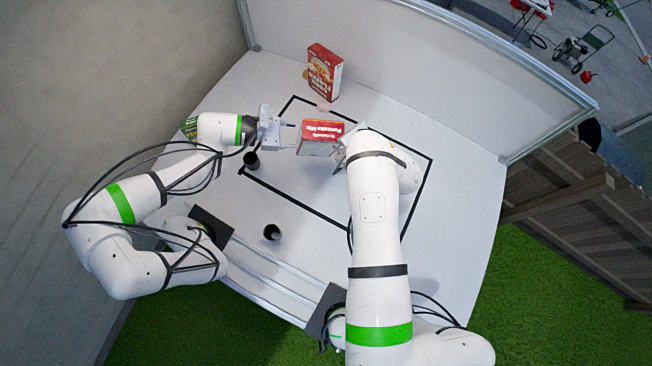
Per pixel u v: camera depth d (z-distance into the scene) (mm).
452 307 950
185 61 1163
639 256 1166
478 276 996
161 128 1266
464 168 1180
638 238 1036
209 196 1088
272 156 1163
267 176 1129
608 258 1428
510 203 1765
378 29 944
